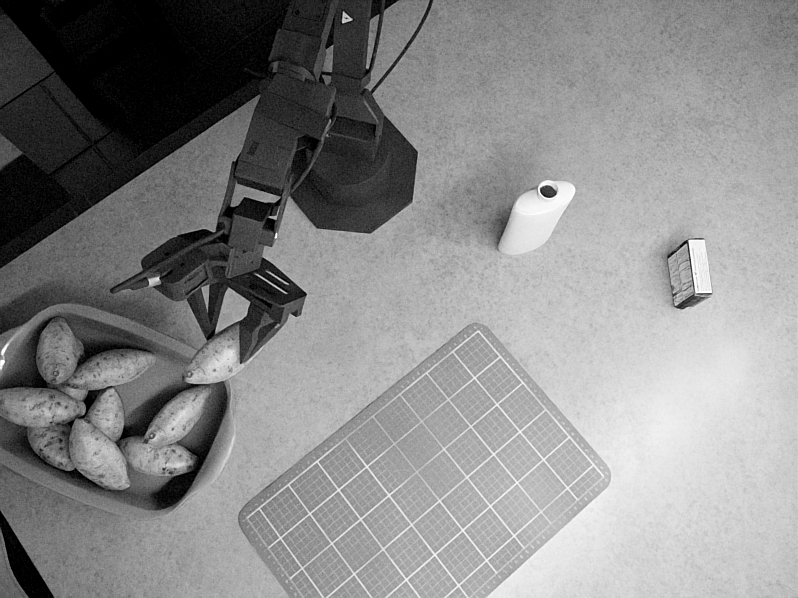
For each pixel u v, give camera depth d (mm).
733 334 973
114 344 953
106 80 2090
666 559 887
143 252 1000
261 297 631
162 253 585
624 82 1087
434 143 1054
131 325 888
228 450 838
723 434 933
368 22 807
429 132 1059
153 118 2055
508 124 1064
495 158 1048
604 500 907
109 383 892
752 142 1059
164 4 2170
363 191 969
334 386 947
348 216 1008
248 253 645
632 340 969
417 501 902
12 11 1602
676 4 1130
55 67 1809
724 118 1071
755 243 1012
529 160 1047
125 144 2030
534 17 1121
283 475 910
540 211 850
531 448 923
